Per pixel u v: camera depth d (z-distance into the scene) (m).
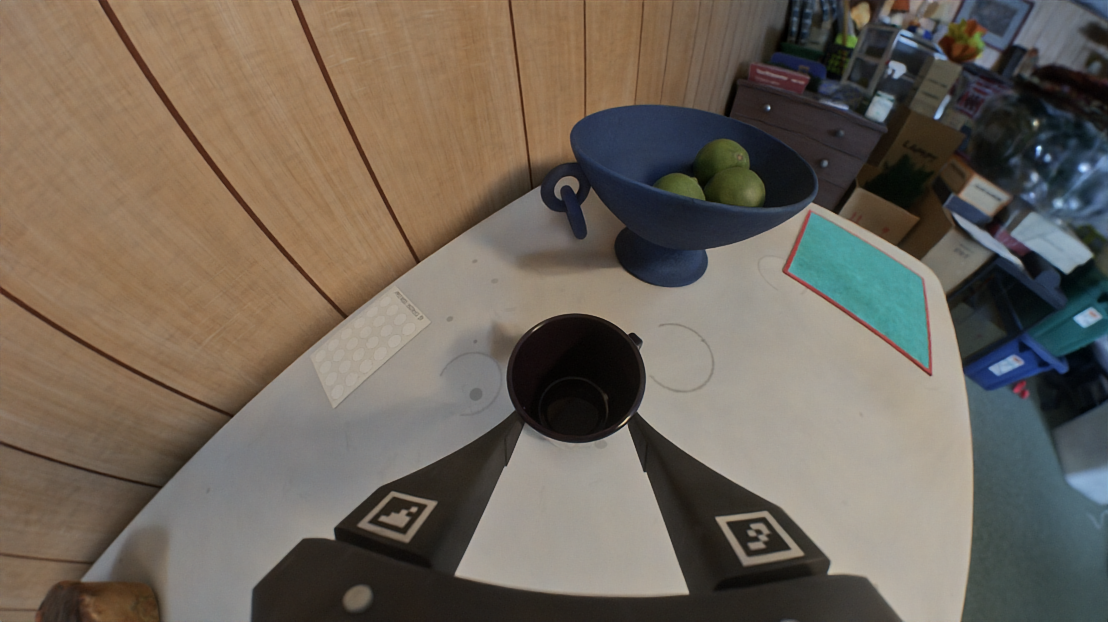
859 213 0.975
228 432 0.237
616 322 0.294
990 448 0.494
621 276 0.334
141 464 0.171
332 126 0.225
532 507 0.194
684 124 0.310
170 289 0.167
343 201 0.277
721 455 0.200
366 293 0.364
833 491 0.161
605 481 0.201
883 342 0.233
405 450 0.227
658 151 0.332
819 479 0.170
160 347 0.172
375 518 0.064
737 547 0.051
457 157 0.362
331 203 0.268
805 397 0.216
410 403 0.256
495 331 0.300
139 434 0.166
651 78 0.592
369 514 0.065
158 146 0.116
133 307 0.141
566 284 0.333
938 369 0.195
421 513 0.069
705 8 0.578
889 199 0.861
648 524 0.177
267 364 0.286
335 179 0.257
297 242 0.258
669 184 0.238
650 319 0.292
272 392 0.270
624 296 0.314
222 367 0.237
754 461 0.192
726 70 0.967
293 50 0.159
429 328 0.311
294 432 0.239
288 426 0.243
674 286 0.312
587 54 0.411
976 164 0.464
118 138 0.089
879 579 0.108
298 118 0.196
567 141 0.510
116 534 0.141
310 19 0.153
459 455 0.107
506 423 0.145
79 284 0.096
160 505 0.171
